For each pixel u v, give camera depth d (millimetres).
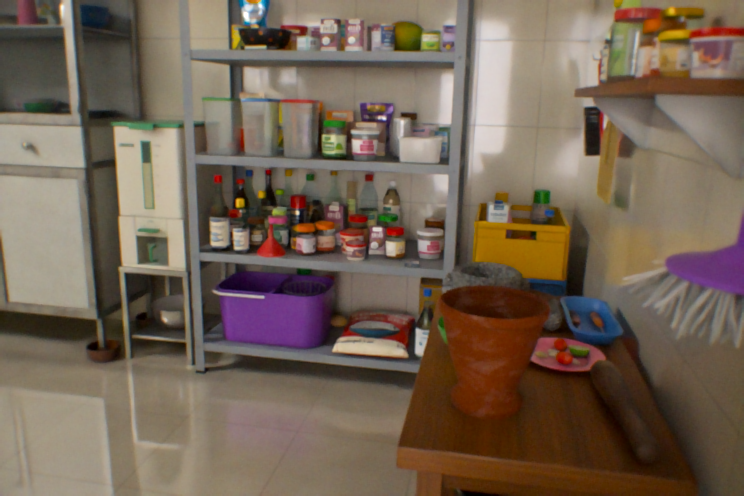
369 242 2360
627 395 1042
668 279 619
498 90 2439
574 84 2382
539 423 1028
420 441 965
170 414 2129
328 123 2144
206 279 2873
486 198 2545
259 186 2719
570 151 2440
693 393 995
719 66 777
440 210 2592
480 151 2506
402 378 2450
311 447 1950
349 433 2037
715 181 961
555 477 912
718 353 903
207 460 1866
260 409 2180
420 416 1042
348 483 1771
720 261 586
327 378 2434
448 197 2106
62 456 1865
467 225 2585
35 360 2528
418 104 2510
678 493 882
